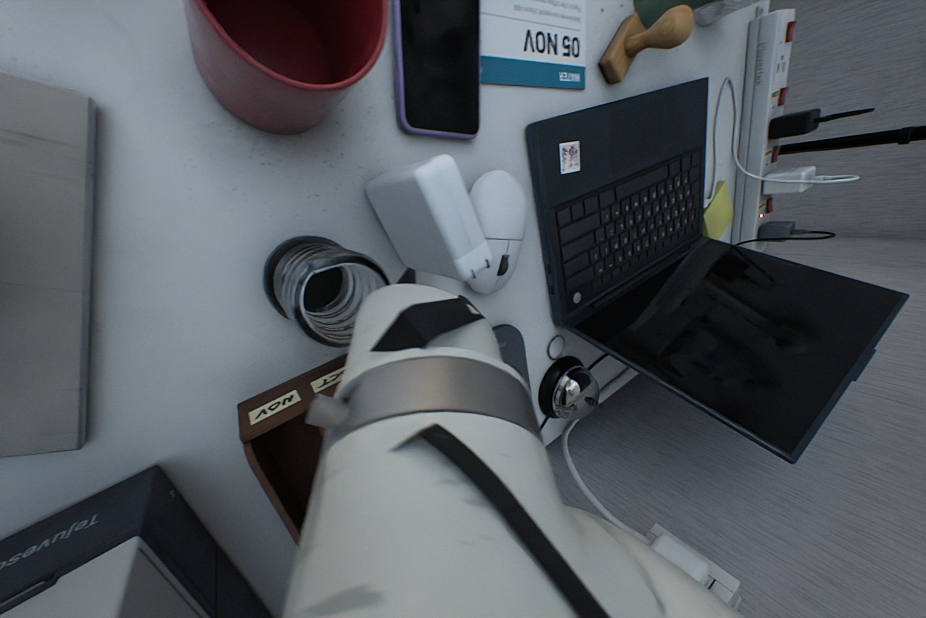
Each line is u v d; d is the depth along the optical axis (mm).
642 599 88
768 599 305
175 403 235
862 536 330
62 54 177
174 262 219
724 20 472
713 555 344
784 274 439
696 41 450
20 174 172
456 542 71
